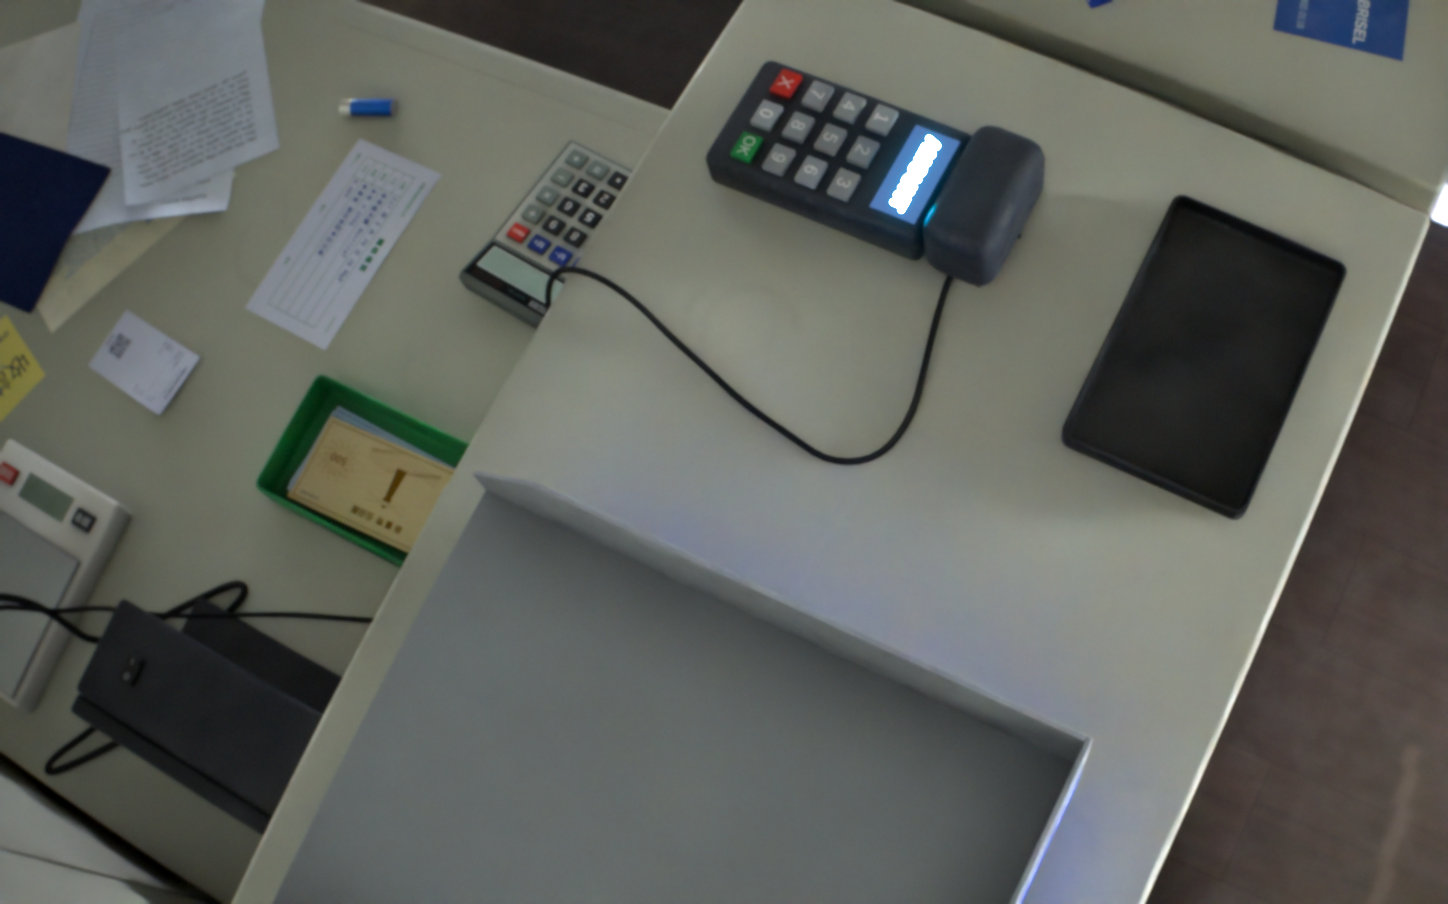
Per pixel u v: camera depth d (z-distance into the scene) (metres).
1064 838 0.831
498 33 2.112
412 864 0.755
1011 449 0.890
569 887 0.752
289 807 0.835
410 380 1.164
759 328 0.911
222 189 1.214
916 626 0.863
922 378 0.898
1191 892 1.789
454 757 0.769
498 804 0.763
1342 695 1.850
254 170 1.219
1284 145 0.970
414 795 0.764
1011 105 0.952
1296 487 0.884
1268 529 0.877
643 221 0.931
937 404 0.898
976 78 0.957
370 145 1.222
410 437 1.149
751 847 0.758
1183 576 0.870
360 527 1.124
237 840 1.068
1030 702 0.851
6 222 1.211
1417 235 0.928
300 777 0.840
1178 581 0.869
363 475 1.137
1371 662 1.861
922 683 0.750
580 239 1.175
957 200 0.871
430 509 1.130
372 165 1.217
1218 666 0.856
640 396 0.900
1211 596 0.867
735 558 0.873
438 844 0.757
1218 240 0.923
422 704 0.777
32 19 1.276
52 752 1.084
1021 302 0.915
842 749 0.771
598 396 0.900
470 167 1.215
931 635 0.861
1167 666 0.856
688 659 0.783
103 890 0.899
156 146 1.228
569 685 0.780
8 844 0.845
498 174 1.213
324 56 1.250
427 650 0.784
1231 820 1.811
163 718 0.979
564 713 0.776
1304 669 1.859
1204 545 0.875
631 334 0.911
